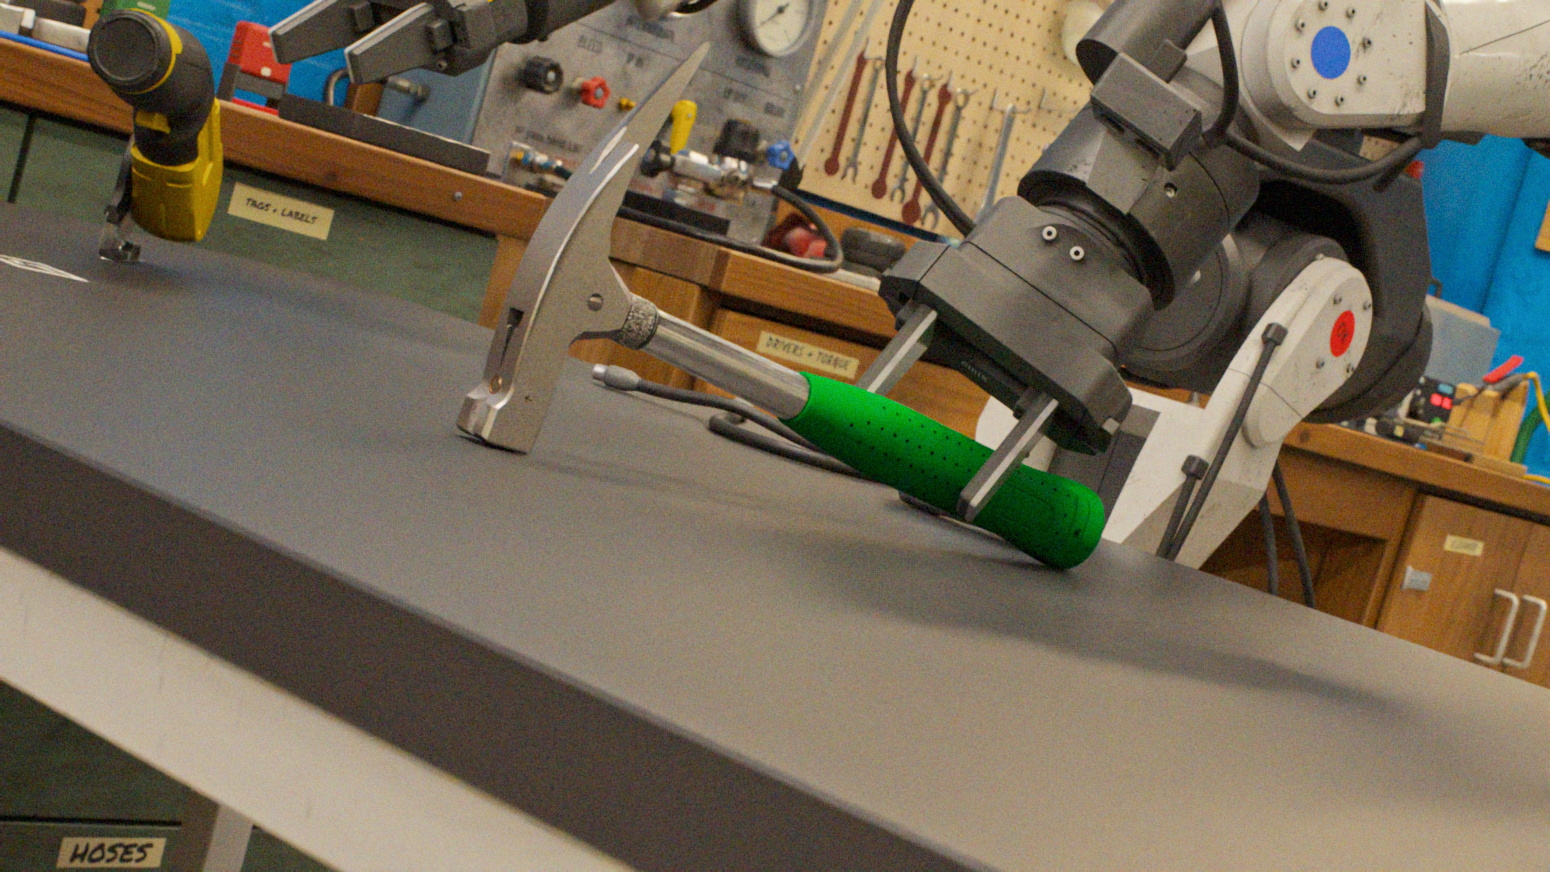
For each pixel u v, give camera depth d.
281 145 1.983
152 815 2.088
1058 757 0.663
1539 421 4.346
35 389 0.808
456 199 2.117
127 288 1.305
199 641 0.659
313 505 0.730
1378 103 1.206
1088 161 1.172
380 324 1.587
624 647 0.639
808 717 0.615
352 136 2.097
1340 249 1.676
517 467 0.987
